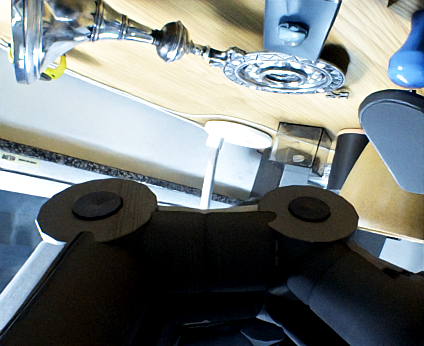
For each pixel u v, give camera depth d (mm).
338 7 126
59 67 377
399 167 240
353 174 374
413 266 1468
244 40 283
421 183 243
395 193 325
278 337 65
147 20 277
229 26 263
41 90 481
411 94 174
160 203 816
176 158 695
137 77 450
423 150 205
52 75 380
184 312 57
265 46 176
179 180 711
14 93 455
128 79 468
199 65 364
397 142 213
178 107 579
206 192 655
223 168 794
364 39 237
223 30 272
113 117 578
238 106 497
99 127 563
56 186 627
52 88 491
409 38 167
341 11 209
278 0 130
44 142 500
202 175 754
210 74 386
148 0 243
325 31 147
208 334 67
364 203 338
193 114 609
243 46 295
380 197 330
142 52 355
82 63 431
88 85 532
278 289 50
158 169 669
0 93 443
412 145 207
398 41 228
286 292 50
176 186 675
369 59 266
